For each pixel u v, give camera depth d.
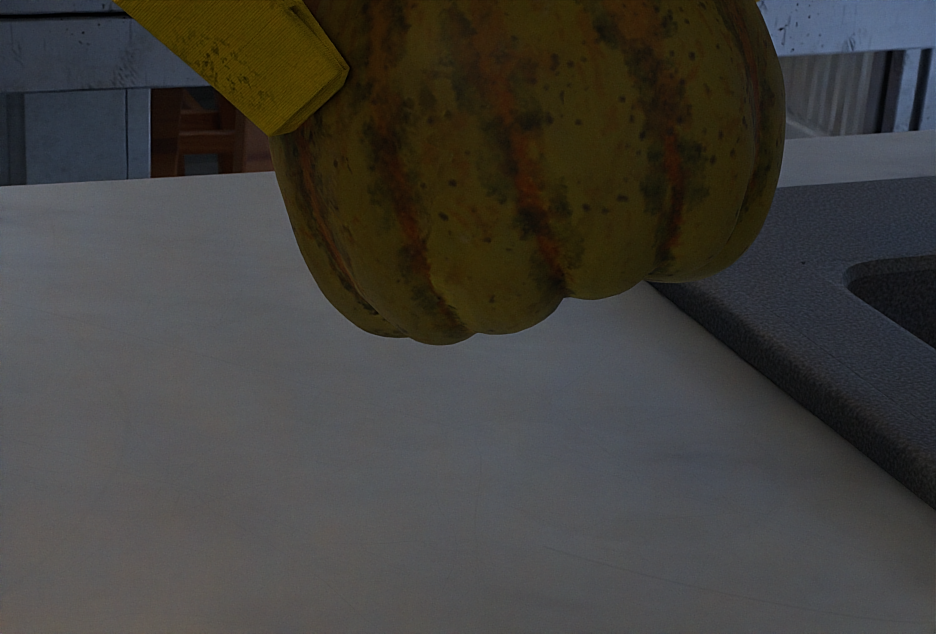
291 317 0.522
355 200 0.338
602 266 0.335
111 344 0.498
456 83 0.326
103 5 0.951
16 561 0.398
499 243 0.332
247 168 1.884
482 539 0.417
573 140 0.326
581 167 0.327
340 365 0.495
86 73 0.961
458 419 0.471
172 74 0.978
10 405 0.463
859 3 1.119
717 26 0.339
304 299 0.534
